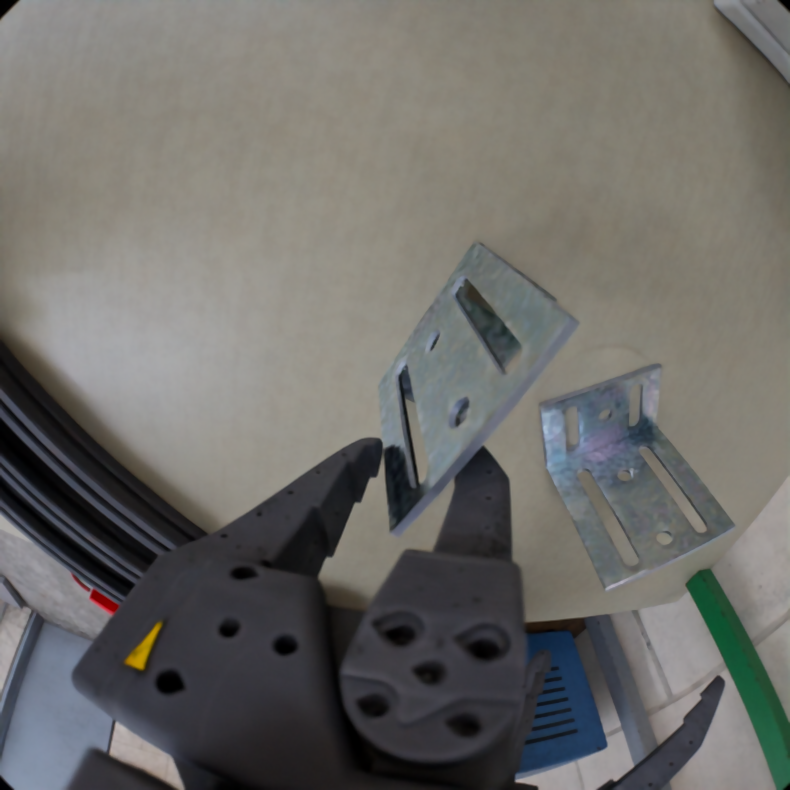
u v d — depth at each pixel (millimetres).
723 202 125
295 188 119
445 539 74
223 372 152
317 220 126
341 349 152
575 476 178
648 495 154
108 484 158
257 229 125
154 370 149
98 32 73
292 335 147
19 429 133
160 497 186
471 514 80
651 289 147
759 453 216
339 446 176
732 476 224
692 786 200
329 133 110
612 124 110
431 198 125
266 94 100
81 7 64
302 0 83
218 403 160
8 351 130
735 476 225
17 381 133
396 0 86
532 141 115
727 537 275
